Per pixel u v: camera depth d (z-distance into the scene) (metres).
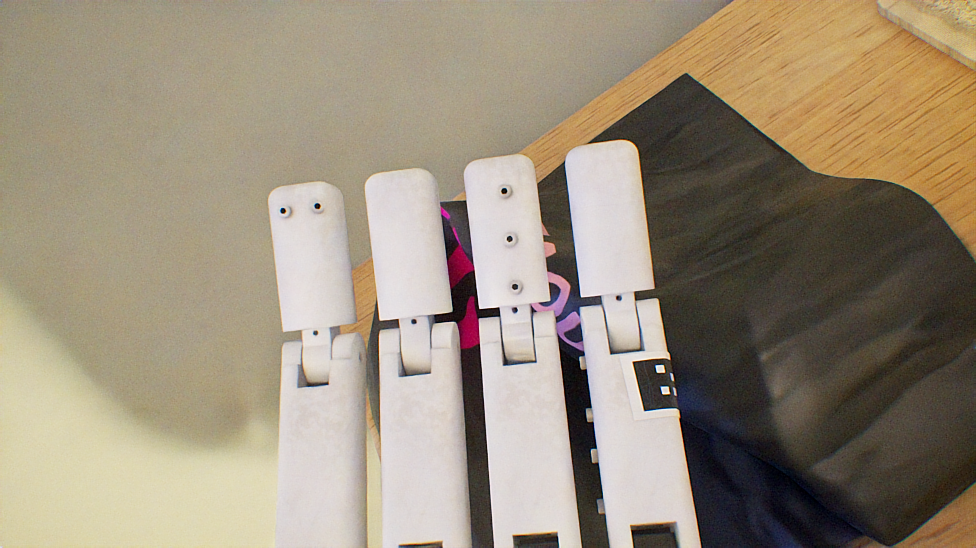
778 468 0.188
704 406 0.191
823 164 0.254
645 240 0.139
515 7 0.306
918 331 0.179
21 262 0.303
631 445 0.129
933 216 0.182
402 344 0.144
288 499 0.134
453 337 0.144
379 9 0.286
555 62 0.332
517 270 0.140
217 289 0.349
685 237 0.238
